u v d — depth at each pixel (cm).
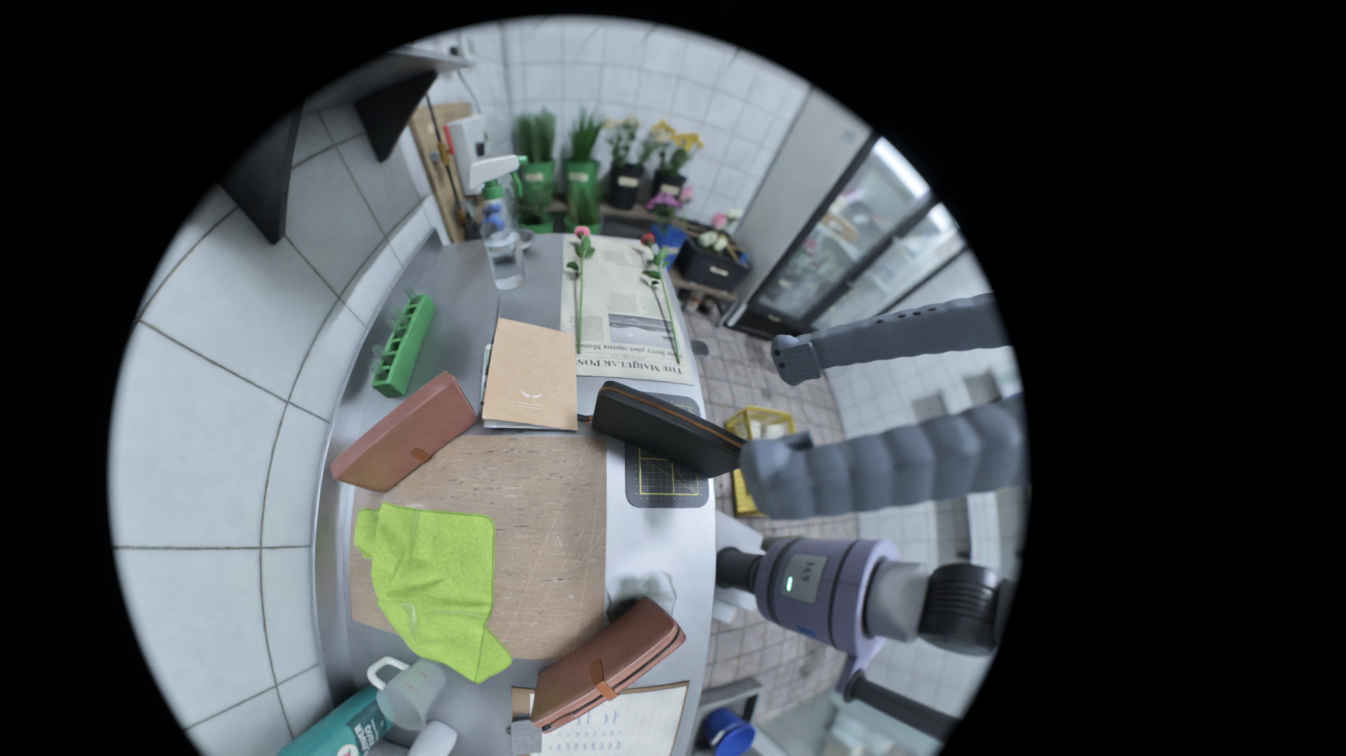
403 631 25.5
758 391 133.7
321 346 22.2
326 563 24.7
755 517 116.6
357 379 30.2
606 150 59.9
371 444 21.2
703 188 76.8
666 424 23.2
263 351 13.4
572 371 34.1
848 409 124.7
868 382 100.7
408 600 23.1
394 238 28.4
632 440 30.8
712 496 31.5
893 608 17.4
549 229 91.2
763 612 52.4
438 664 25.9
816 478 7.6
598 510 30.8
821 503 7.8
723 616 93.4
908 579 17.0
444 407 25.2
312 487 24.1
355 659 24.8
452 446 32.1
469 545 29.3
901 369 69.5
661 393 34.2
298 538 21.0
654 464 31.9
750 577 66.4
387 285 32.1
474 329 36.5
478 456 31.9
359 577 27.8
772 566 52.2
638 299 38.4
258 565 14.2
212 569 8.2
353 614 26.4
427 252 38.8
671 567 29.5
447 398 24.4
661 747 22.9
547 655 26.8
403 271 33.7
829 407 135.8
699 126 39.7
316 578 22.3
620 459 32.3
